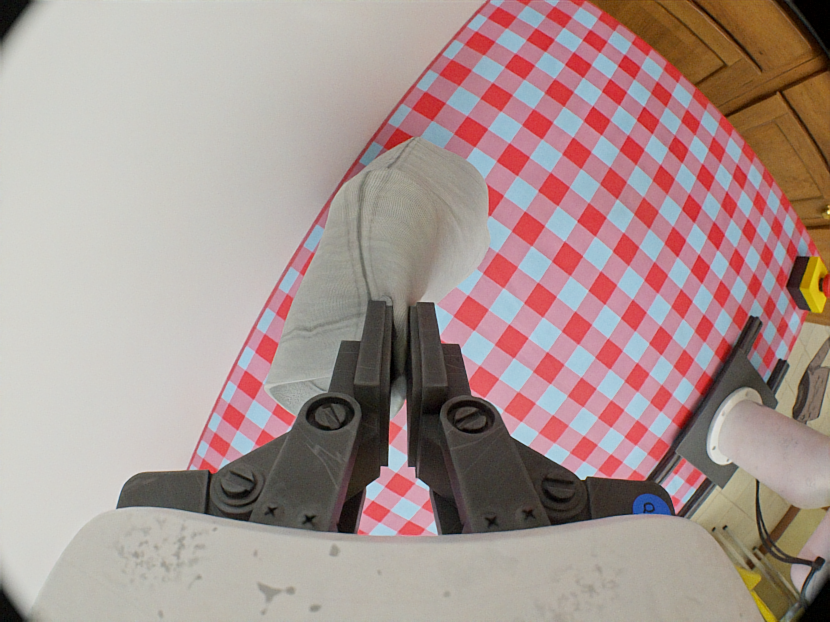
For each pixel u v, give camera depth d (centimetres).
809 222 57.0
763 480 27.0
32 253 9.1
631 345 39.7
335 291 12.2
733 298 37.9
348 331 12.1
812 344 109.6
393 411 11.1
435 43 33.3
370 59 25.1
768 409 31.1
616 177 37.1
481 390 41.3
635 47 34.2
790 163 49.1
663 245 37.8
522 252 39.0
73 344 13.9
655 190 37.0
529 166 37.7
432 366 7.5
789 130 42.5
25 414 11.4
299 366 12.1
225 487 5.0
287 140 23.7
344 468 5.3
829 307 67.1
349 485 6.8
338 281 12.1
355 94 27.6
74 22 5.3
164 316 22.2
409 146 21.9
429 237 11.7
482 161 37.9
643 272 38.4
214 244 23.6
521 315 40.0
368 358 7.6
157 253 17.9
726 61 43.4
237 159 19.8
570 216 38.2
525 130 37.1
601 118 36.2
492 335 40.4
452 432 6.1
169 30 9.1
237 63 13.9
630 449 41.4
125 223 14.0
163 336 23.4
